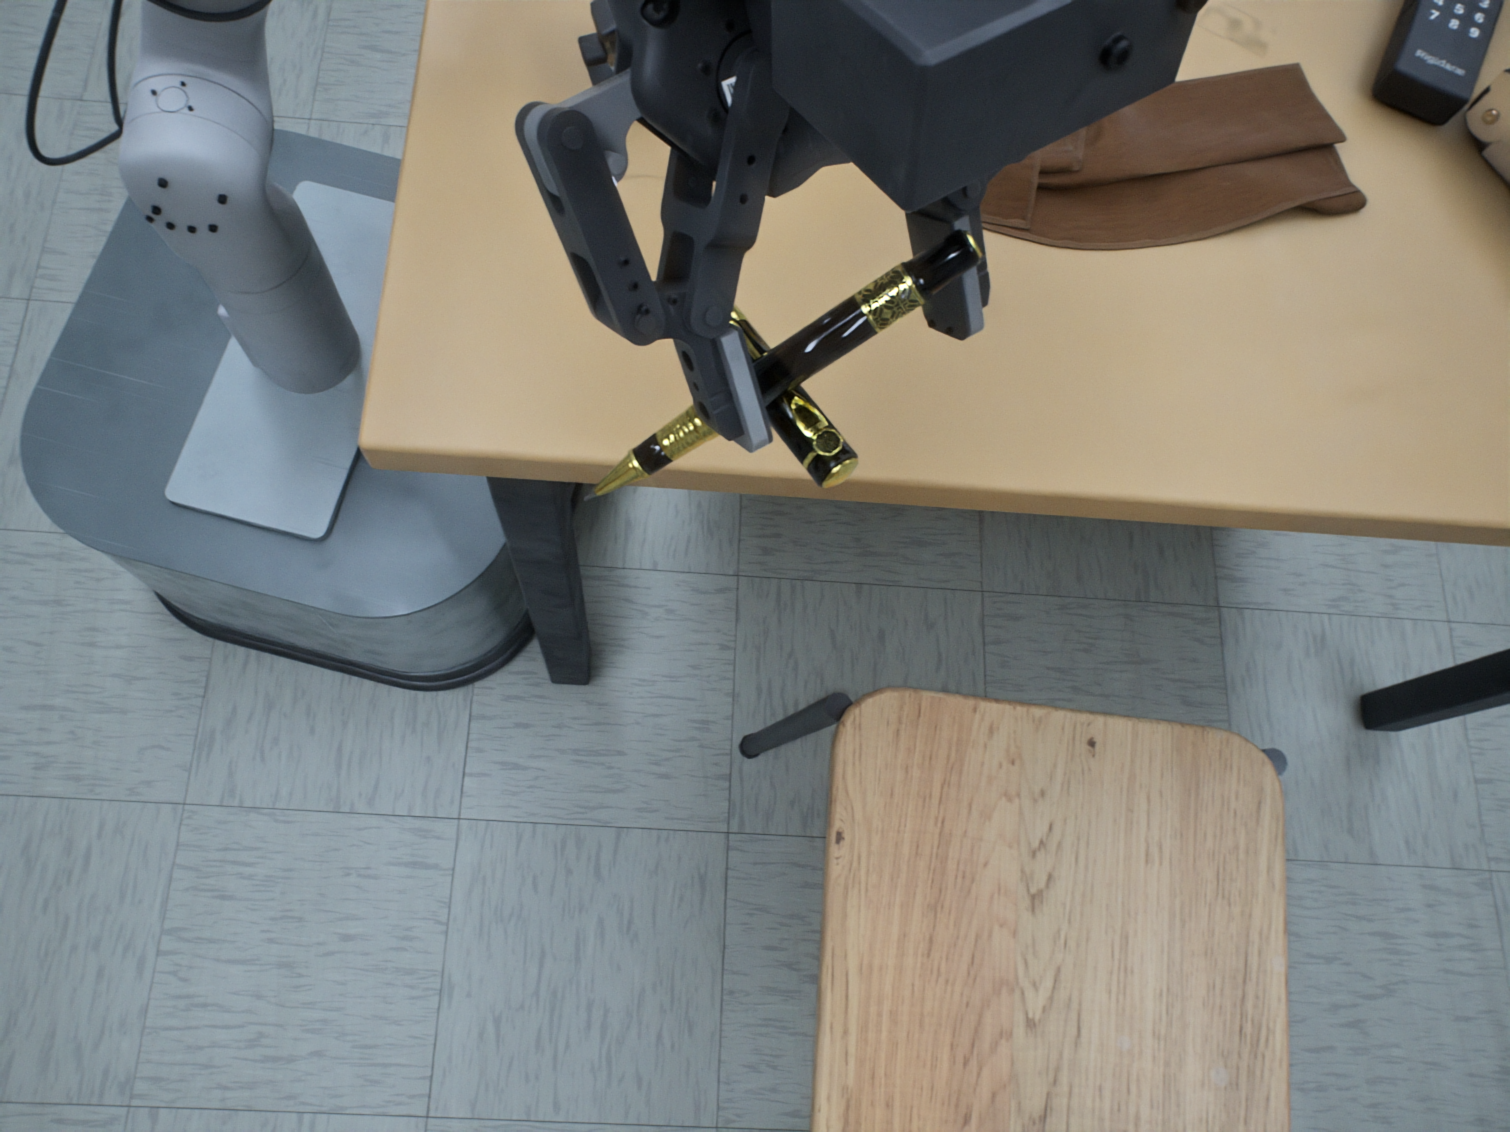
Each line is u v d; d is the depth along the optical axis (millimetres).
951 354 566
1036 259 586
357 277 1060
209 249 802
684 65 256
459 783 1230
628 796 1238
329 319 947
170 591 1091
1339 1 655
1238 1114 755
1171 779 820
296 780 1218
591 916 1198
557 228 279
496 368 546
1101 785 815
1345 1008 1223
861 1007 758
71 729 1218
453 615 1047
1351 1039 1214
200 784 1210
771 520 1347
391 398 537
